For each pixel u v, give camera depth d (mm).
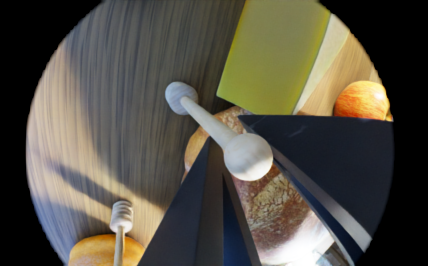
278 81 76
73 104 105
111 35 94
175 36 108
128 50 102
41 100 94
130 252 158
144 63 110
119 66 105
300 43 65
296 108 66
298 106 66
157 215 182
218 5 106
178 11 101
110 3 84
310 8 59
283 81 73
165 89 123
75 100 104
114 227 136
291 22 69
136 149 137
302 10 63
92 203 146
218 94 134
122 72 107
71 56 91
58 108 102
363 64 184
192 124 144
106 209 155
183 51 115
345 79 184
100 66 101
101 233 167
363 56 177
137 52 105
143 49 105
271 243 106
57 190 128
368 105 152
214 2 104
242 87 103
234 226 51
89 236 163
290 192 100
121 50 101
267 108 81
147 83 117
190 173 53
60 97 99
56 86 95
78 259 132
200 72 126
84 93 104
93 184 138
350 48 164
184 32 108
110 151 130
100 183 140
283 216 100
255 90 91
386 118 160
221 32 116
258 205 100
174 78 122
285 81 72
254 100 91
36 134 102
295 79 67
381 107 142
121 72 107
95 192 142
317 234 113
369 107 151
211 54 122
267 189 98
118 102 116
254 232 104
